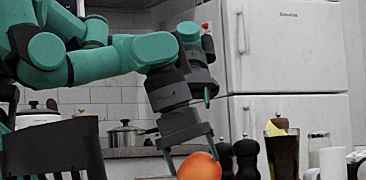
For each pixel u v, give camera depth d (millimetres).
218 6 3399
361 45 4473
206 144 3215
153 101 1772
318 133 1939
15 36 1625
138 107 3797
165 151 1777
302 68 3468
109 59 1721
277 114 1924
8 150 1457
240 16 3358
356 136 4375
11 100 1868
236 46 3330
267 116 3355
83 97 3679
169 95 1753
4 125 1827
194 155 1780
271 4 3438
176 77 1767
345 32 4432
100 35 2268
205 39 2326
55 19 2202
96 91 3712
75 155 1212
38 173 1304
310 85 3476
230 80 3320
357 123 4389
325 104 3500
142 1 3700
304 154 3416
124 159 3086
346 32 4435
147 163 3127
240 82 3317
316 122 3466
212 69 3442
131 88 3794
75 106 3656
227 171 1856
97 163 1173
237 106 3296
